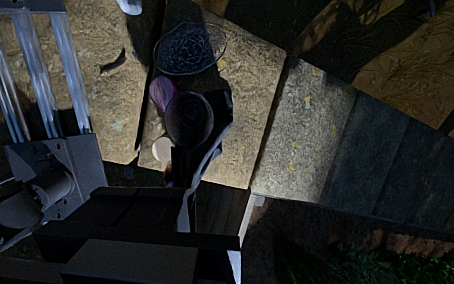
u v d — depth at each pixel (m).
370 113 0.498
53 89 0.305
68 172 0.301
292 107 0.431
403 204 0.625
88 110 0.318
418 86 1.512
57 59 0.298
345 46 1.238
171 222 0.050
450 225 0.735
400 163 0.575
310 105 0.443
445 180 0.659
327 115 0.462
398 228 0.916
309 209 0.730
